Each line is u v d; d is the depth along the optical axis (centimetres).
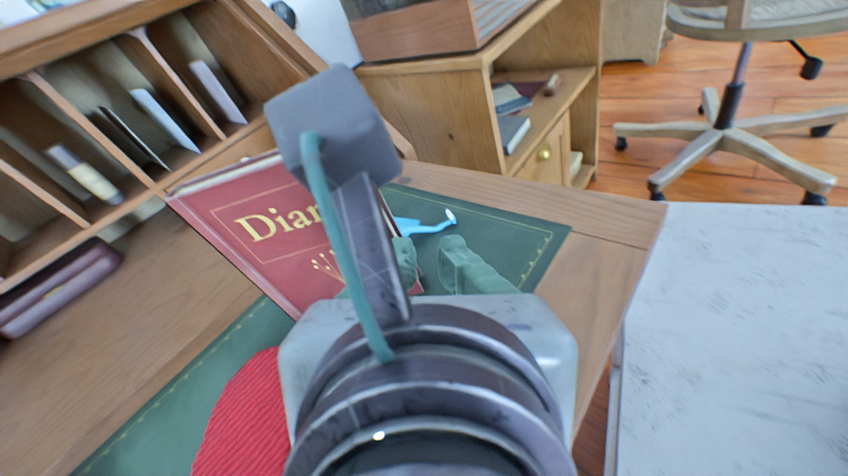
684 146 135.5
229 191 20.0
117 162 56.9
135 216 60.5
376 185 8.7
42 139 50.1
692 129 121.7
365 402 6.3
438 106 75.6
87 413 30.6
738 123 115.6
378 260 7.9
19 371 39.0
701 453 26.8
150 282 44.0
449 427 5.9
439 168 41.1
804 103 131.1
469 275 17.6
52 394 34.1
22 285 46.5
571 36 105.7
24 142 48.9
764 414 27.2
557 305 23.3
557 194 31.2
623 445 28.6
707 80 162.1
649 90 172.0
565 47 109.0
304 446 6.5
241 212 21.1
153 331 36.2
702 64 173.3
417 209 36.4
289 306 28.1
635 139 148.3
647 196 123.3
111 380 32.7
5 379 38.8
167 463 24.3
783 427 26.3
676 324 34.0
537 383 7.9
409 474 5.2
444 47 63.8
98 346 37.5
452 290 19.4
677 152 134.3
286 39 44.4
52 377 36.1
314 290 26.8
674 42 199.5
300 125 7.2
